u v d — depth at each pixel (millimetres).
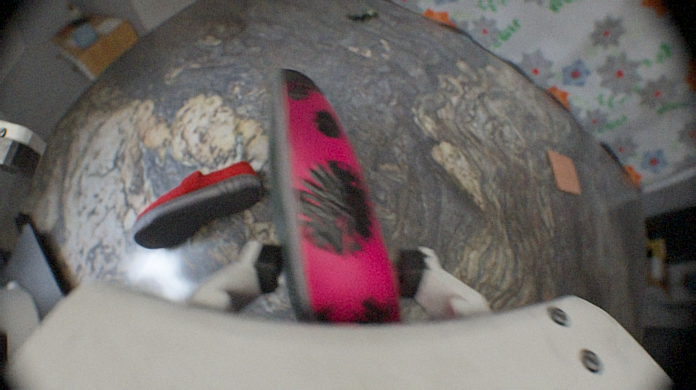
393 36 467
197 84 375
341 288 83
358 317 84
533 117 432
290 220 77
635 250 343
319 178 82
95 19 638
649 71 229
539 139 408
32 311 162
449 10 482
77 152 307
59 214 261
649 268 750
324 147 86
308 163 82
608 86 339
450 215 326
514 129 405
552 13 322
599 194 384
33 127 828
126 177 302
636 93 283
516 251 315
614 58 285
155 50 415
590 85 381
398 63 429
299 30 448
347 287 83
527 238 325
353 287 84
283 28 449
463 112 400
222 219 297
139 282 252
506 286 295
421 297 92
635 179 422
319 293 83
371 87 396
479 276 298
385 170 341
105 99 356
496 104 424
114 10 594
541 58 429
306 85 94
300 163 81
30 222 235
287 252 89
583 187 382
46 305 178
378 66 419
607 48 283
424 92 406
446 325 55
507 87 456
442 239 313
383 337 52
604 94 359
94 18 644
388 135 362
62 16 666
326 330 54
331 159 86
